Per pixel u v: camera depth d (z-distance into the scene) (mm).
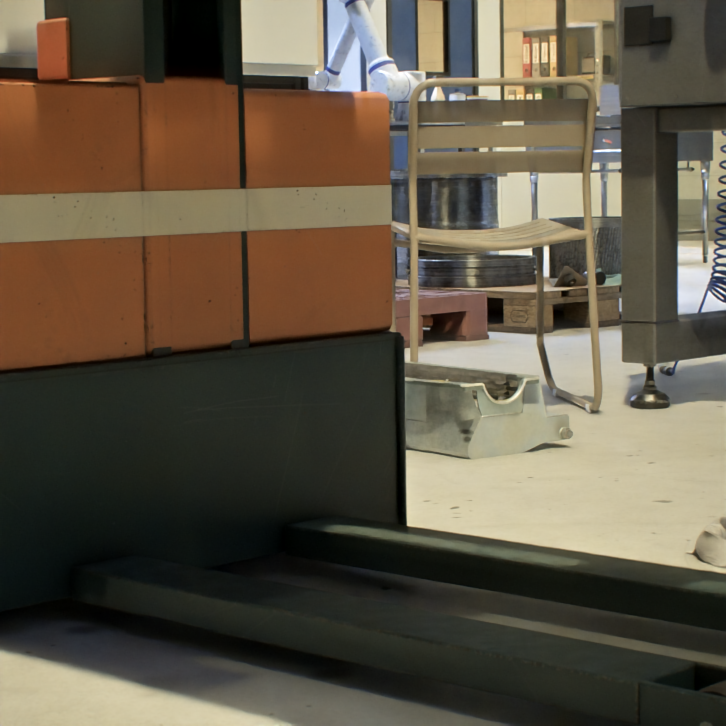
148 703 2174
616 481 3650
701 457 3931
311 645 2259
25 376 2493
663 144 4662
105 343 2597
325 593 2374
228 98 2731
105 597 2515
